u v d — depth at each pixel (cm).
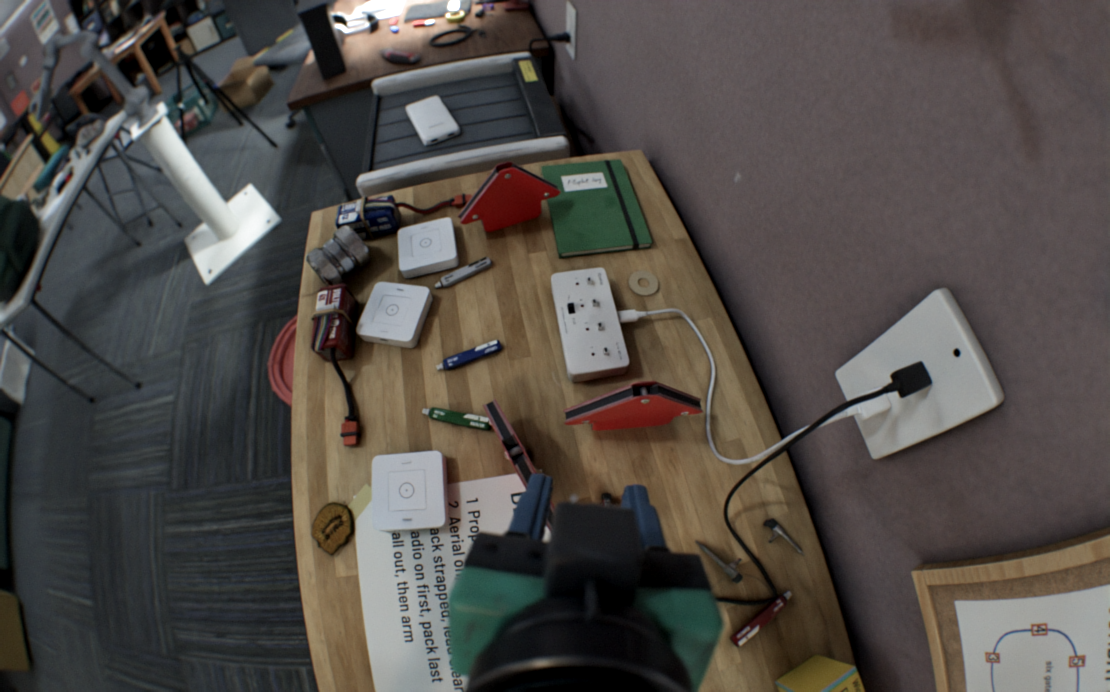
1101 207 8.0
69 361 124.6
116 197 181.4
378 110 71.3
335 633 27.4
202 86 202.5
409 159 63.8
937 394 19.1
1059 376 11.9
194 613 88.0
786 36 24.6
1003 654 12.4
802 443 35.6
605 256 45.5
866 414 22.6
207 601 90.9
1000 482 15.7
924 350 19.7
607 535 10.9
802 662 27.1
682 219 51.5
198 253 152.8
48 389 115.9
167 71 283.5
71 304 140.7
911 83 16.6
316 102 86.9
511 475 34.6
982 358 16.2
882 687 24.2
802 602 29.6
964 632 16.1
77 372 122.4
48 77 48.8
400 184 59.1
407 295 40.8
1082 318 10.2
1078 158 8.5
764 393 41.1
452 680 26.5
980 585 15.7
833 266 27.7
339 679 25.6
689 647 9.7
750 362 42.8
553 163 52.6
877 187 21.8
